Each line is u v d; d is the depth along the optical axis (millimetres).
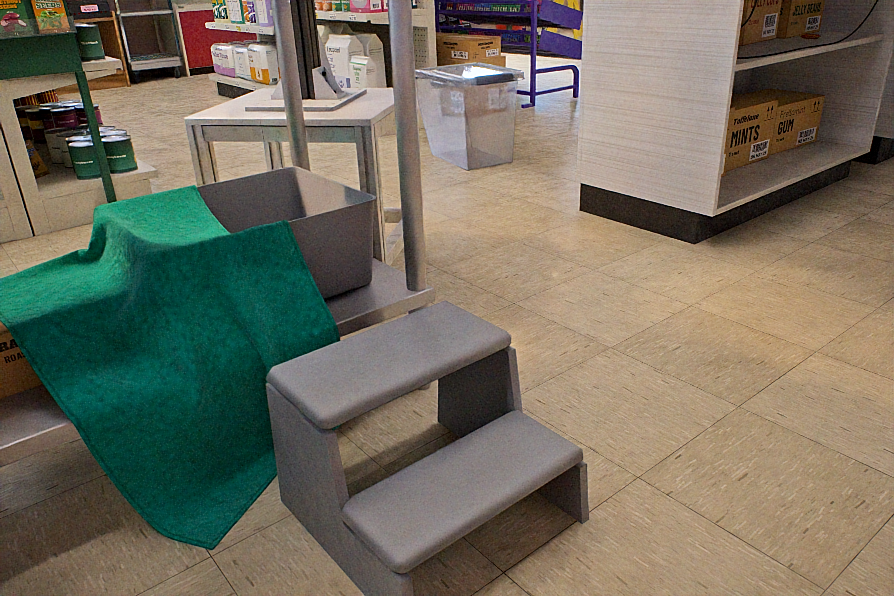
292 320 1153
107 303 1074
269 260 1140
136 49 5877
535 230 2197
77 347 1030
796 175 2223
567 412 1311
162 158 3244
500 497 928
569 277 1864
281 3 1387
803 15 2373
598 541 1019
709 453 1188
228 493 1135
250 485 1152
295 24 1624
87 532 1074
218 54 4625
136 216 1277
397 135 1189
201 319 1069
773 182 2165
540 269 1919
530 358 1493
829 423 1250
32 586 983
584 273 1884
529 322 1642
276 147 1975
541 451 1006
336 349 1034
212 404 1078
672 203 2045
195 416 1052
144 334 1052
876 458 1160
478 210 2395
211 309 1085
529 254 2020
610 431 1253
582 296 1757
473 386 1171
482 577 967
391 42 1124
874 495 1083
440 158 3052
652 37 1937
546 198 2486
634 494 1105
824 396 1326
